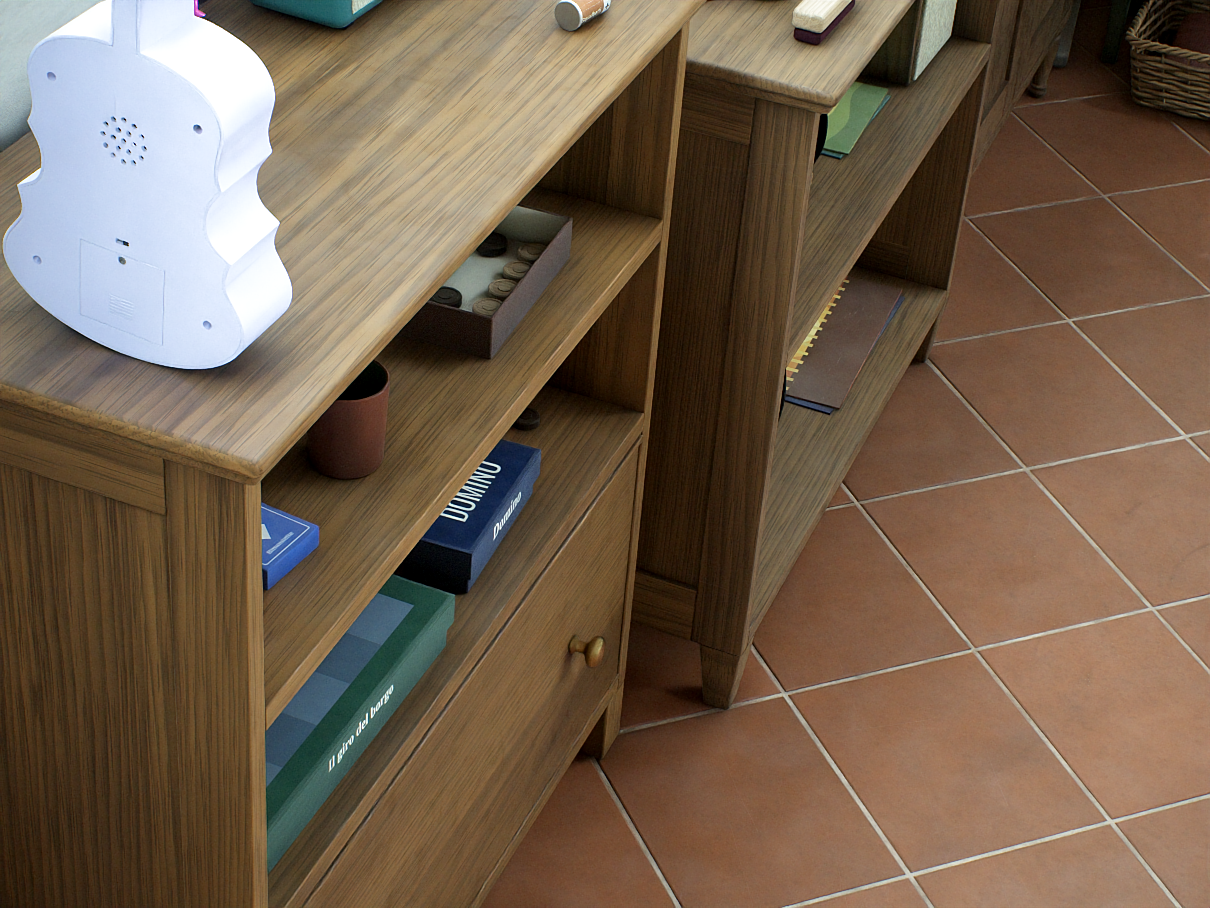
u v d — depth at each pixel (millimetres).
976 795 2615
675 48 2148
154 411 1513
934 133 2844
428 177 1779
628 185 2244
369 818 1930
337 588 1775
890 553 2956
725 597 2600
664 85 2172
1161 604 2912
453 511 2144
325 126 1833
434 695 2018
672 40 2145
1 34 1765
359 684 1940
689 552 2595
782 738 2669
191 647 1626
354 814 1900
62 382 1532
